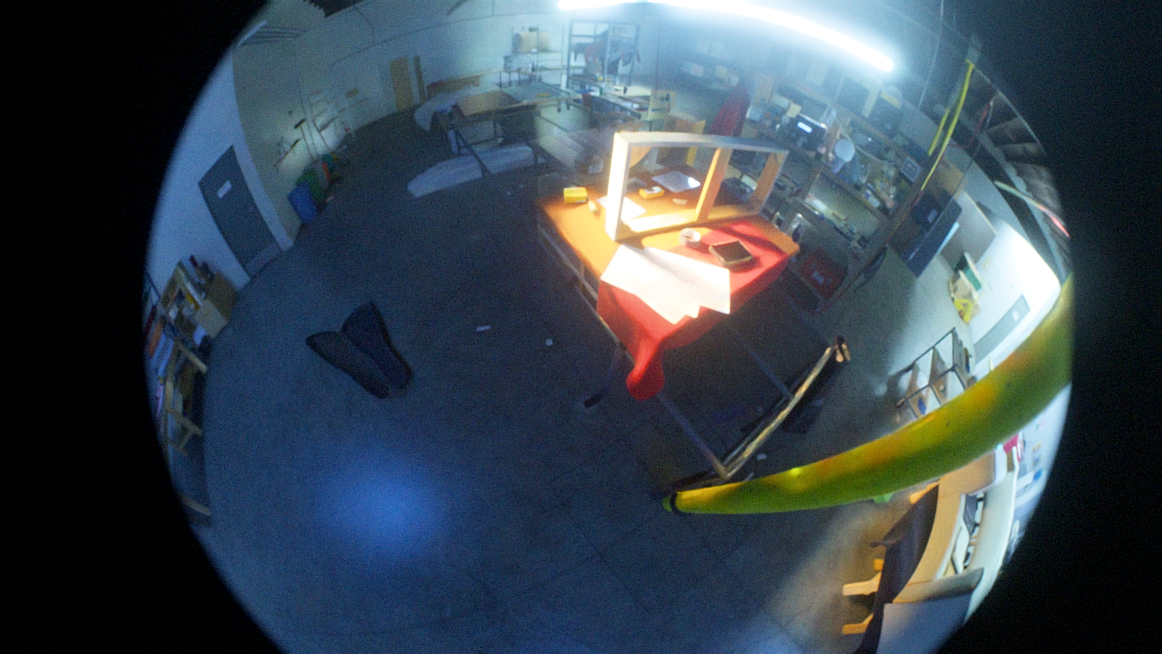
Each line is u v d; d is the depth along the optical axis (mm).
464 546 1187
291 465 1087
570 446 1637
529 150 3480
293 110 1949
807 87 1453
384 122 5441
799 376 1713
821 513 1396
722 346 2151
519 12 5623
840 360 1474
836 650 574
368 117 5558
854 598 883
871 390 2010
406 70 5199
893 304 2829
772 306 2457
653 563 1256
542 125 4548
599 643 915
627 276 1239
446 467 1447
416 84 5788
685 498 1169
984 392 127
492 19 5407
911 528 817
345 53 3250
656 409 1823
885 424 1801
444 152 3789
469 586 1039
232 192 1053
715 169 1249
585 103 4803
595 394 1846
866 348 2302
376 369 1665
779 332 2290
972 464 658
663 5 7300
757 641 852
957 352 1300
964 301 3075
